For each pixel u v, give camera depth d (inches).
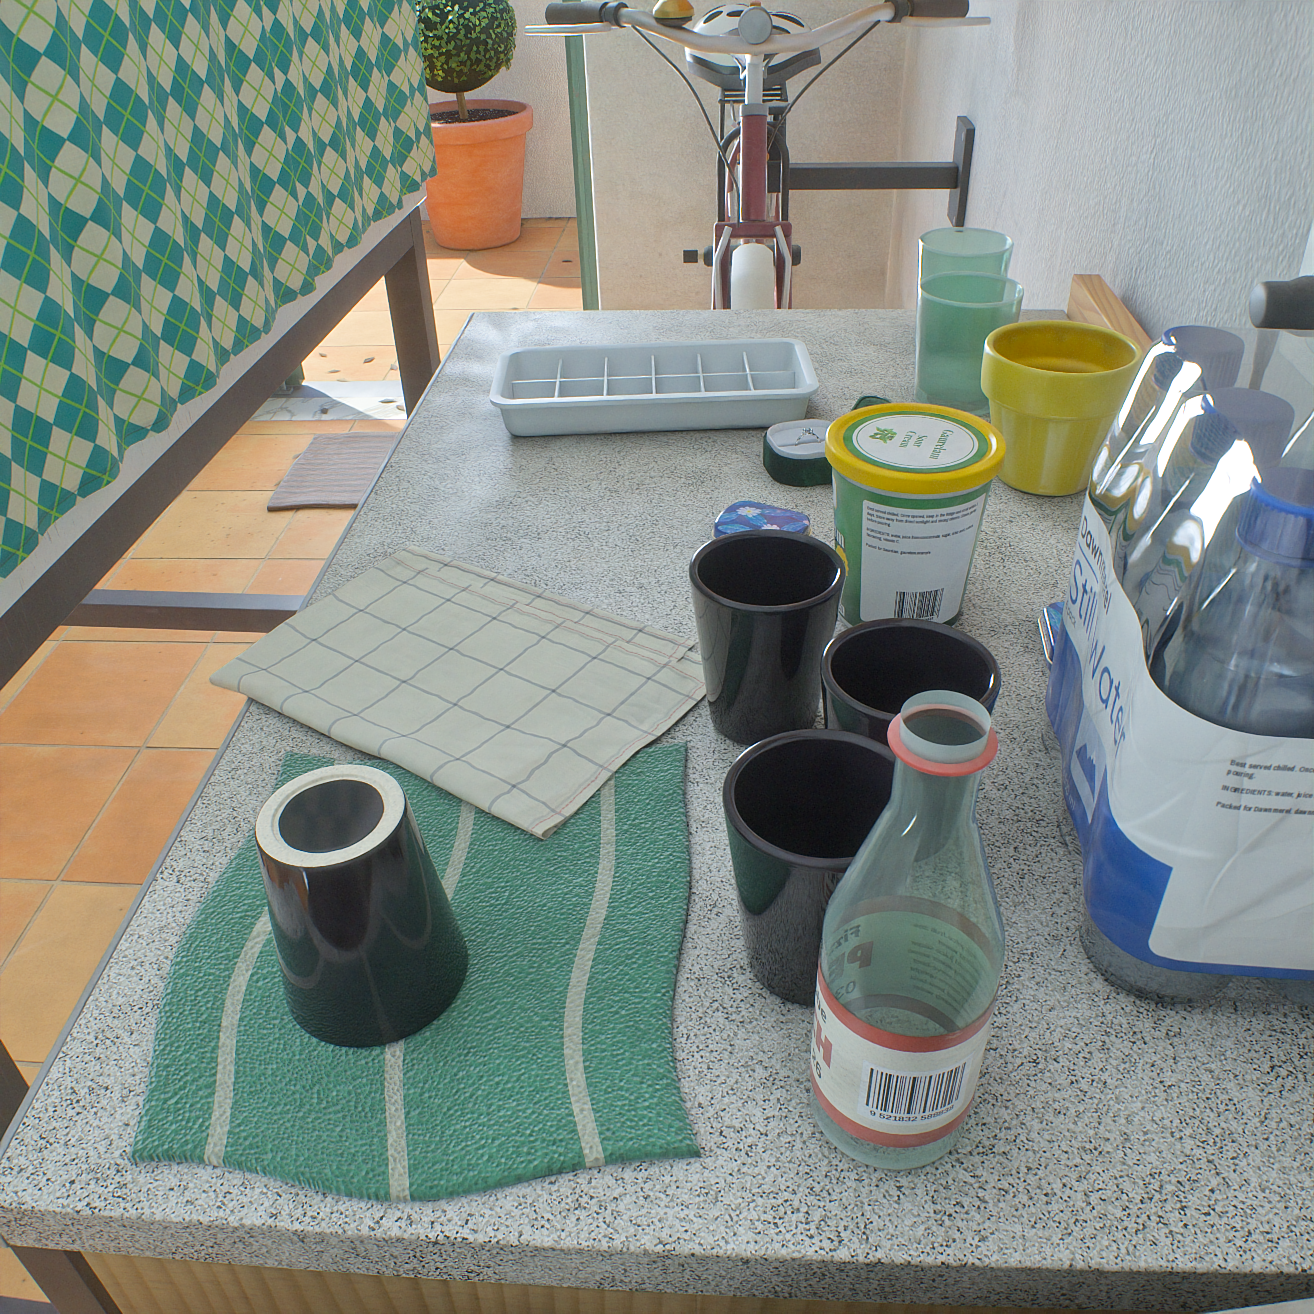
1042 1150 16.10
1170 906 16.70
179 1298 17.27
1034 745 23.17
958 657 20.23
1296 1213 15.16
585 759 22.80
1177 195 36.53
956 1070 14.63
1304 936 16.55
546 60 173.03
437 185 166.81
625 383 36.48
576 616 27.22
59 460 31.13
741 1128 16.57
